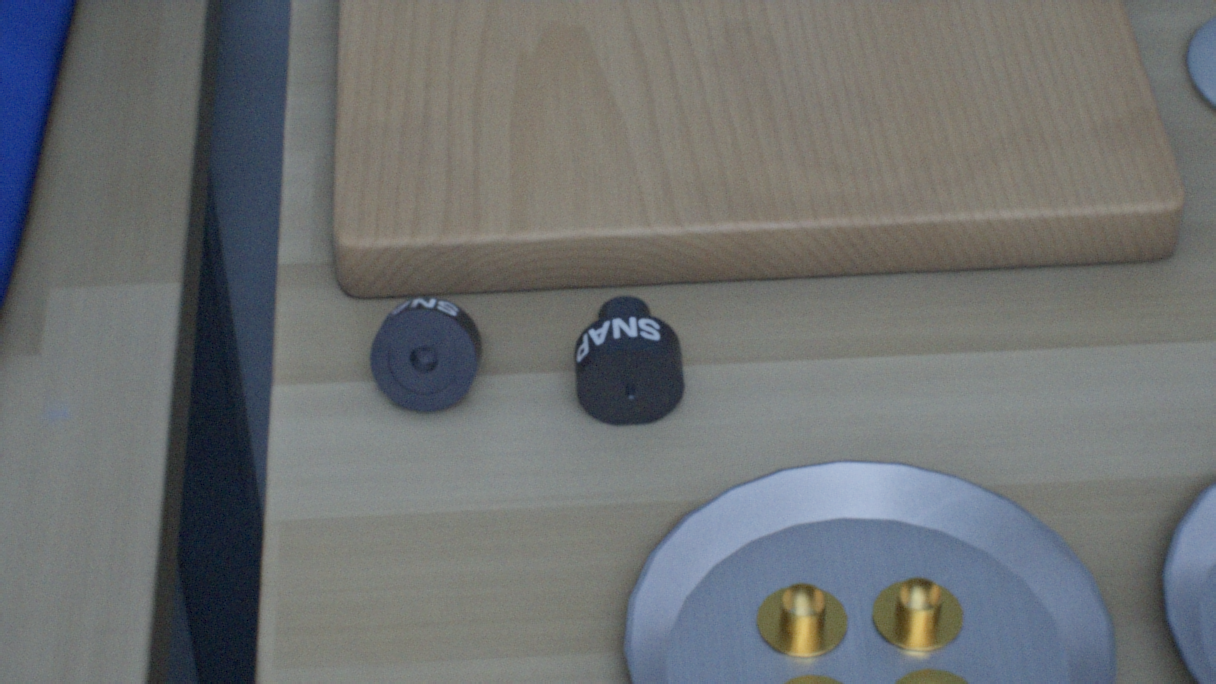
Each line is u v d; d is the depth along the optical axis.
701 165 0.650
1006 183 0.643
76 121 0.934
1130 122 0.659
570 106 0.667
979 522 0.579
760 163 0.650
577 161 0.651
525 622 0.570
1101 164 0.648
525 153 0.654
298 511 0.594
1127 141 0.654
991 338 0.631
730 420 0.613
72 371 0.845
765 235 0.636
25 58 0.933
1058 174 0.645
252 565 1.360
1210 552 0.575
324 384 0.623
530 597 0.575
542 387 0.621
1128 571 0.578
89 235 0.891
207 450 1.303
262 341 1.358
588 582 0.578
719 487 0.598
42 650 0.763
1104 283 0.644
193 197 0.913
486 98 0.670
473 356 0.606
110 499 0.805
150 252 0.884
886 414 0.613
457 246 0.633
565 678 0.559
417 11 0.696
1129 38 0.683
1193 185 0.670
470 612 0.573
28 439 0.823
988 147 0.653
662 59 0.680
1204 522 0.575
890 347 0.629
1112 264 0.649
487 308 0.641
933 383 0.620
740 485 0.581
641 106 0.666
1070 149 0.652
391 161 0.652
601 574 0.580
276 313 0.642
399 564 0.583
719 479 0.600
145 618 0.771
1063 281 0.645
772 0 0.697
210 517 1.335
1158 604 0.571
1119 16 0.690
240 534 1.344
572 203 0.640
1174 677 0.557
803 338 0.632
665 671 0.556
